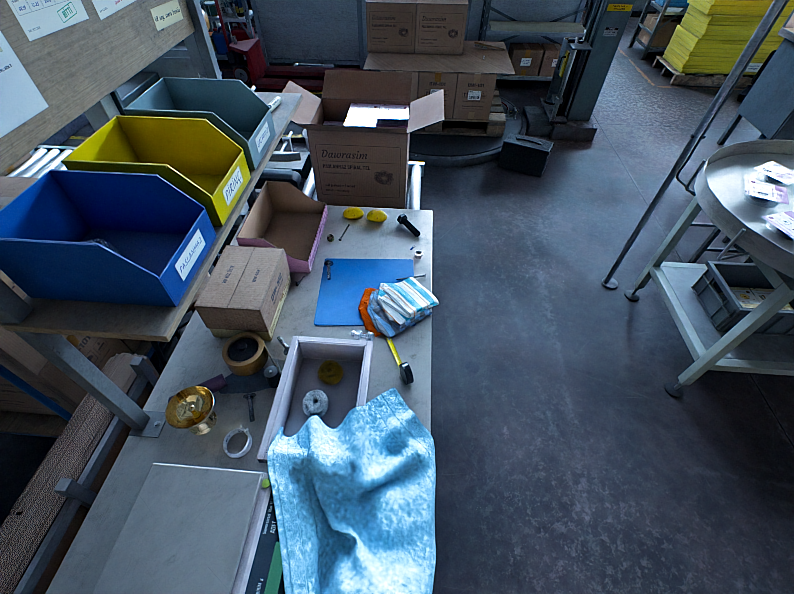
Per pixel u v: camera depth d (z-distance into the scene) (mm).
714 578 1371
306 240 1313
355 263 1242
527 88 4243
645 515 1502
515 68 4038
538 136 3521
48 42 621
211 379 920
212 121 791
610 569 1388
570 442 1688
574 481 1583
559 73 3445
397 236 1333
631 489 1563
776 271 1352
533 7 3967
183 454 848
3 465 1619
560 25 3822
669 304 1890
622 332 2077
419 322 1089
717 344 1584
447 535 1456
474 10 4025
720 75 4205
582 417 1763
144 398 1093
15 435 1703
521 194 2919
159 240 703
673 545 1437
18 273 573
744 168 1666
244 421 898
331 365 957
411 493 785
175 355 1015
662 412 1780
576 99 3330
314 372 977
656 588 1352
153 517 675
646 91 4197
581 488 1565
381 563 701
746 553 1421
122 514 771
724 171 1649
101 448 906
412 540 733
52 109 634
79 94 683
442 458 1642
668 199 2881
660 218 2730
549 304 2206
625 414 1773
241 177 800
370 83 1722
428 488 799
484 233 2618
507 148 3038
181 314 605
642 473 1604
